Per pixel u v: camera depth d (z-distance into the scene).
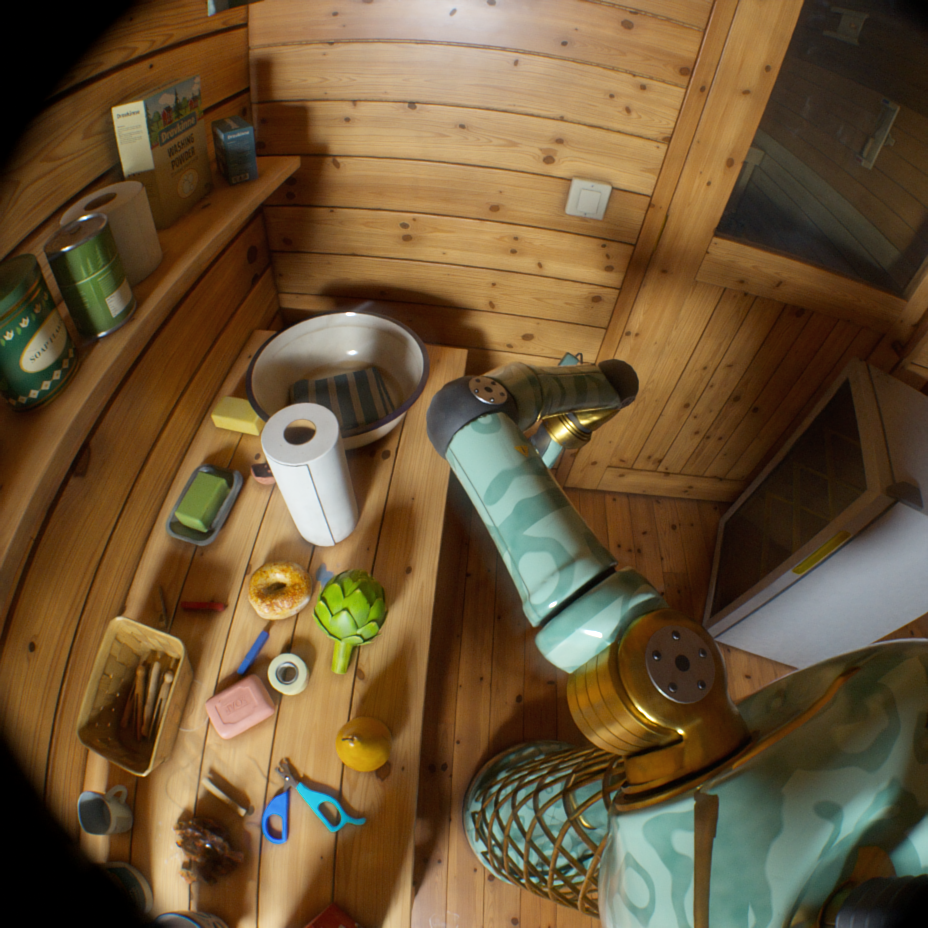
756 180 2.239
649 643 0.254
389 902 0.426
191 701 0.528
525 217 0.955
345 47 0.655
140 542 0.635
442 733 1.181
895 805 0.170
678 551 1.663
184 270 0.458
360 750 0.480
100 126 0.365
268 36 0.611
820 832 0.163
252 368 0.774
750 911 0.145
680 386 1.352
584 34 0.655
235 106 0.666
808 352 1.228
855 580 1.011
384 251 1.014
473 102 0.761
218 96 0.601
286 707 0.560
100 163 0.395
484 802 0.842
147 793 0.427
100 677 0.453
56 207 0.345
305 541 0.717
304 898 0.404
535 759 1.010
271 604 0.617
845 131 1.489
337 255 1.016
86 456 0.494
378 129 0.793
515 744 1.120
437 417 0.356
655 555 1.639
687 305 1.134
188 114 0.464
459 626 1.381
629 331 1.195
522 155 0.847
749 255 1.003
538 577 0.289
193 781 0.461
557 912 0.908
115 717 0.464
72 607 0.457
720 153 0.822
